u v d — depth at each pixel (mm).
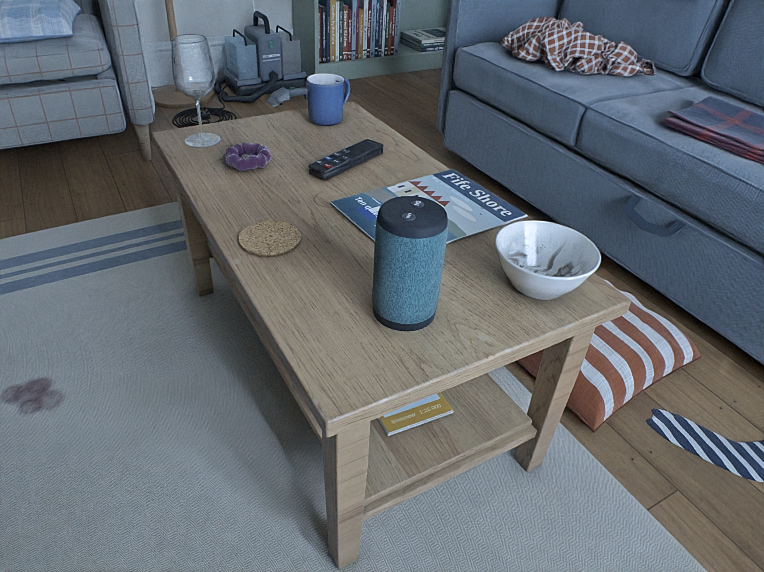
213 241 936
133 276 1524
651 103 1553
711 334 1459
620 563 956
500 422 1015
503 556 960
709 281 1357
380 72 2996
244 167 1103
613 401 1182
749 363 1377
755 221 1215
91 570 902
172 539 953
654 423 1210
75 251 1602
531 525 1008
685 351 1316
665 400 1269
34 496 999
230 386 1234
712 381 1323
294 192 1060
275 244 909
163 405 1182
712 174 1274
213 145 1208
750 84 1550
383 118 2520
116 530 959
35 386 1202
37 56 1705
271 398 1213
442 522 1006
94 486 1023
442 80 2090
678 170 1343
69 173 1986
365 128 1318
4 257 1564
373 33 2876
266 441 1125
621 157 1478
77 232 1680
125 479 1039
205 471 1063
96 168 2024
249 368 1279
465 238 962
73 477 1035
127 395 1198
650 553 972
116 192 1892
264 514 1001
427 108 2647
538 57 1741
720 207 1277
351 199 1038
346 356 726
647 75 1771
